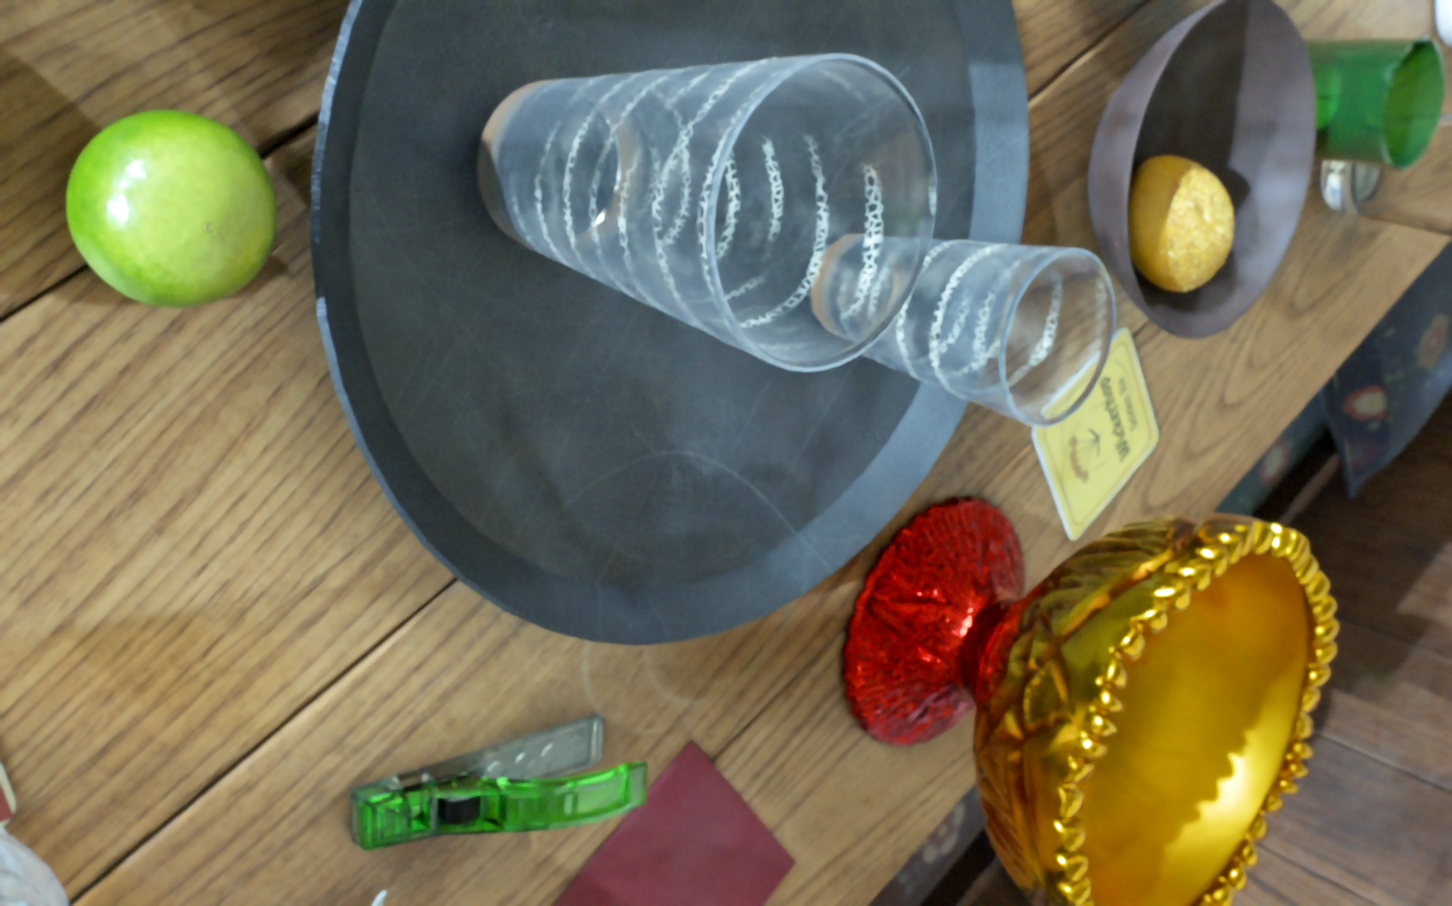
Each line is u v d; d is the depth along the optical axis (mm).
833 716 683
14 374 396
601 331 522
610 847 601
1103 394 763
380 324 461
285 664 477
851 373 619
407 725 517
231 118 417
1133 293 676
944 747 754
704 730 624
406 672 510
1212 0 737
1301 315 894
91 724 437
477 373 491
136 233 360
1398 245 960
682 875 637
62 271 397
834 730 687
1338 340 938
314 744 493
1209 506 879
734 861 659
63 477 412
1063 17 660
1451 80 948
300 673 482
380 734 510
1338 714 1315
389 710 510
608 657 575
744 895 670
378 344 463
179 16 400
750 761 651
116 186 358
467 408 492
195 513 442
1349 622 1395
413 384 475
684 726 615
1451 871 1157
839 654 674
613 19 490
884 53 582
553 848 582
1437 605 1372
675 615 571
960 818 1239
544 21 472
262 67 419
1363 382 1386
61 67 383
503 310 491
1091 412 760
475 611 524
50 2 377
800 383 600
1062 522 773
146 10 394
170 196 359
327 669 488
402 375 472
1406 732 1274
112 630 434
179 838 468
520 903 578
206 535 446
